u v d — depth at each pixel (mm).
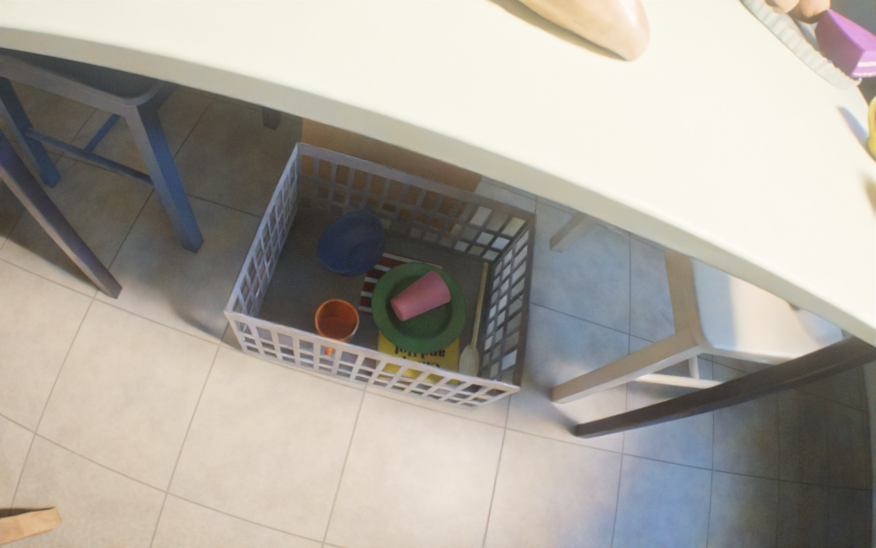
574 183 213
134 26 189
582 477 906
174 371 806
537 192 225
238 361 846
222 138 1049
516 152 207
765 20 420
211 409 796
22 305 764
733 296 615
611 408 991
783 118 318
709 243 223
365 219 964
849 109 414
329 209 982
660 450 974
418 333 914
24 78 550
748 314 609
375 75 207
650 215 218
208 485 737
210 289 891
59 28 179
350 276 917
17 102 653
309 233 991
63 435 695
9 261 790
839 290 239
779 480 1016
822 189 288
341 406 860
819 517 995
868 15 1687
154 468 722
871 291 255
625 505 899
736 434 1044
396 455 844
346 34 216
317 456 809
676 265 674
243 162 1034
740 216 235
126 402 756
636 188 218
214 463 756
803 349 615
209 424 783
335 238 981
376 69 209
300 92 199
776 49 400
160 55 189
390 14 232
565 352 1024
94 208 893
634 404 1010
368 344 919
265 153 1058
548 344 1022
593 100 241
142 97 525
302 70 198
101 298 821
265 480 767
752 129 287
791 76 376
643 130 242
